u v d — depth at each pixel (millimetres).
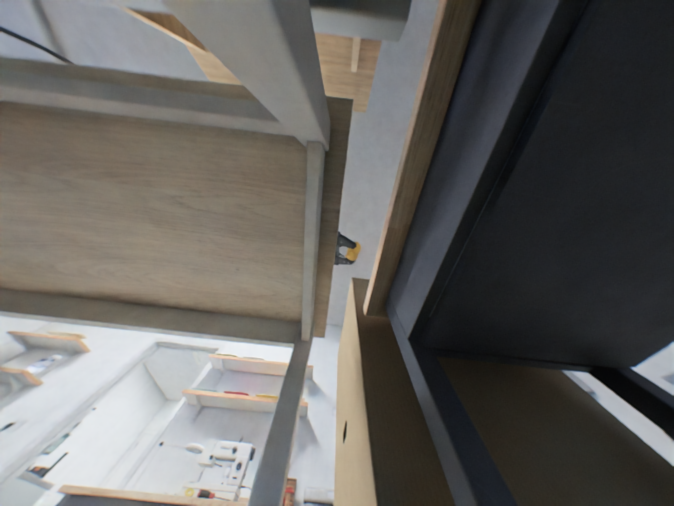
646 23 117
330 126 266
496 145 161
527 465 235
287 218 339
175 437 1562
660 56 124
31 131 291
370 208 2076
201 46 338
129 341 2332
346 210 2099
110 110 253
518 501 205
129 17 1450
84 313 420
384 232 348
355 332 439
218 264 396
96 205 344
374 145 1785
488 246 194
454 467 164
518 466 233
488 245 194
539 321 241
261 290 425
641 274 201
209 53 367
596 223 178
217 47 71
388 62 1505
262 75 88
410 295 292
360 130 1733
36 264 418
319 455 1559
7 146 303
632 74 128
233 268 399
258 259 385
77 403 1691
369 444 238
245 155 293
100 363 2047
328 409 1881
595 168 156
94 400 1784
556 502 207
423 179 292
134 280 428
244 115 212
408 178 292
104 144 295
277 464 224
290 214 336
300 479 1423
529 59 138
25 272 431
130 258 399
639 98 134
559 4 123
